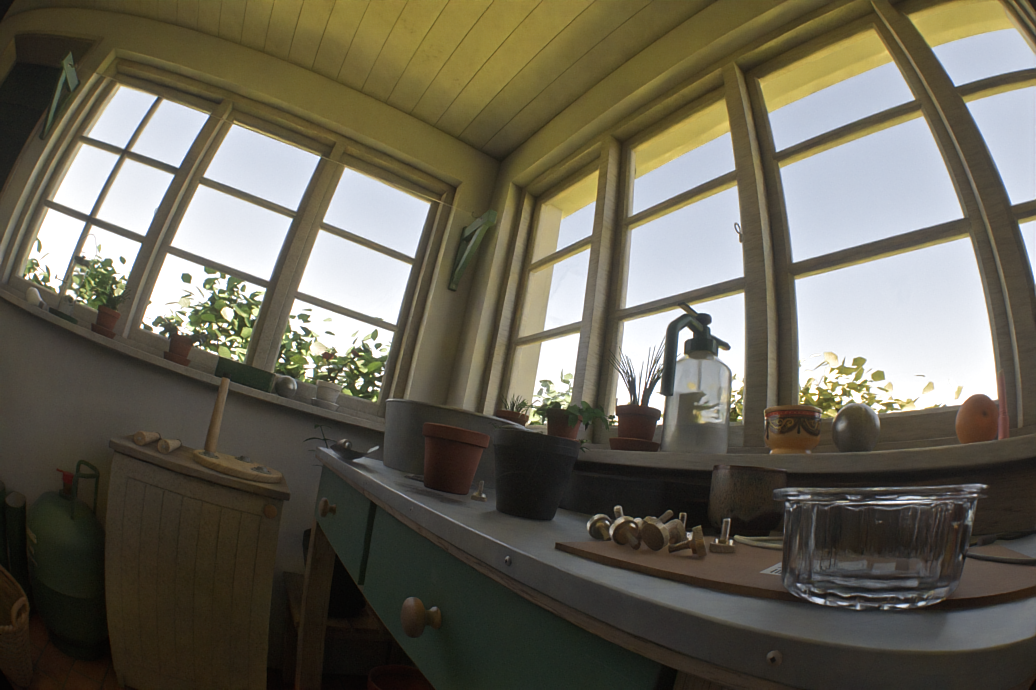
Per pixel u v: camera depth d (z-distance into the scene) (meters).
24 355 0.712
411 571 0.356
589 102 1.371
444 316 1.639
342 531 0.588
